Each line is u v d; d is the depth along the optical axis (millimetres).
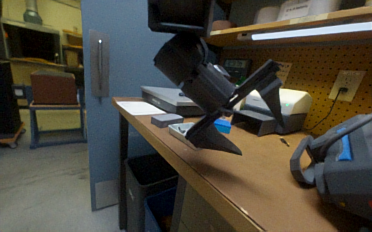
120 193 916
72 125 2463
